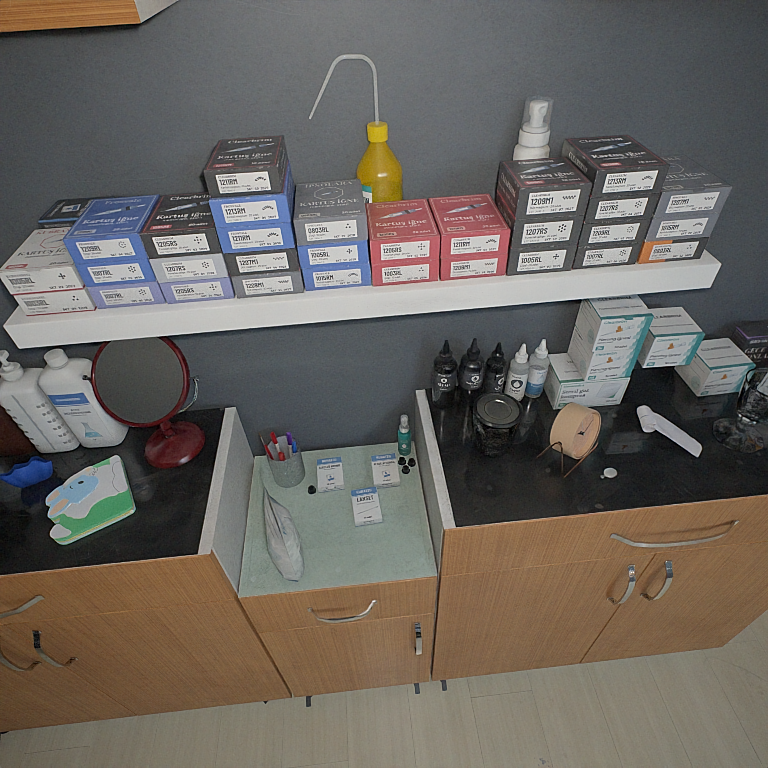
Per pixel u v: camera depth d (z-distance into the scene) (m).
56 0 0.470
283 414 1.220
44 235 0.744
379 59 0.728
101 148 0.775
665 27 0.734
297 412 1.219
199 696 1.406
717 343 1.116
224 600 1.012
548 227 0.698
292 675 1.357
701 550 1.056
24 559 0.888
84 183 0.808
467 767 1.406
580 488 0.948
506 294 0.750
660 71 0.774
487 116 0.795
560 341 1.140
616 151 0.695
